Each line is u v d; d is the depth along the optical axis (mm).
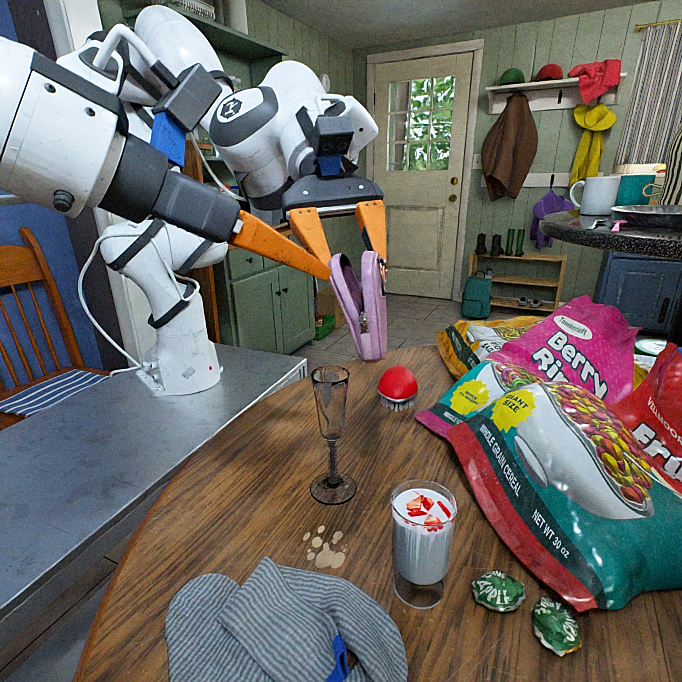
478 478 611
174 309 947
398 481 659
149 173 308
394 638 439
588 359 817
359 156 4069
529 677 410
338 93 3675
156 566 528
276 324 2623
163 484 755
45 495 710
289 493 639
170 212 309
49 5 1456
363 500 623
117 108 285
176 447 822
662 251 822
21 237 1660
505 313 3768
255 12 2647
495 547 545
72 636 974
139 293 1853
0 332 1672
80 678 417
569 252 3580
